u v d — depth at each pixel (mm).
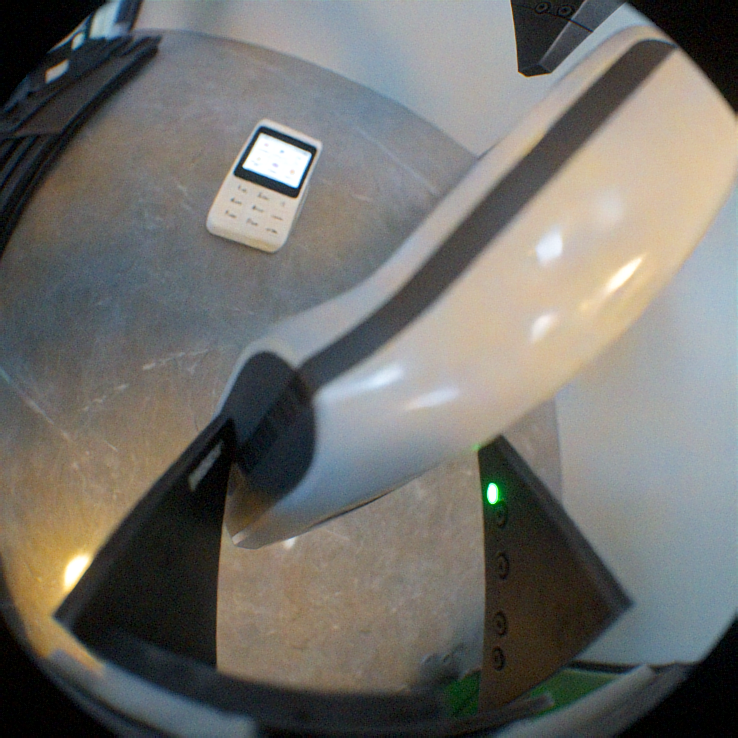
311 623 204
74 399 151
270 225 247
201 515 66
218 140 264
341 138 384
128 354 184
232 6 230
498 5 240
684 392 327
